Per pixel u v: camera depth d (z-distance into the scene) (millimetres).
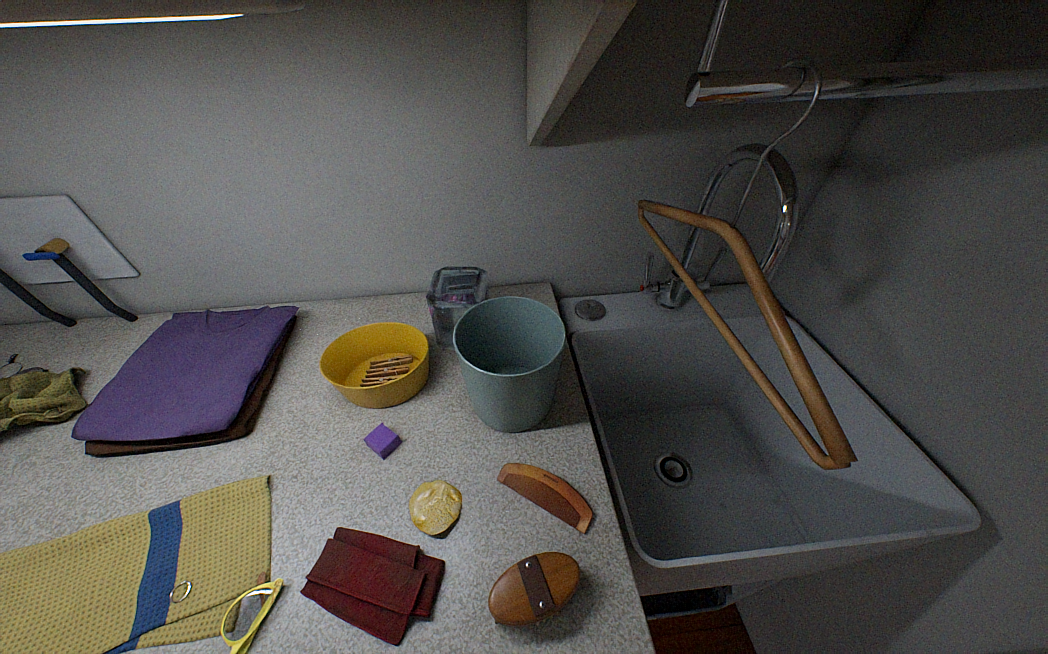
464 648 366
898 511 577
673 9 497
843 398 657
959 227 507
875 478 609
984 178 478
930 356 553
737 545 735
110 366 653
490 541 435
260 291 750
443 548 430
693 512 782
